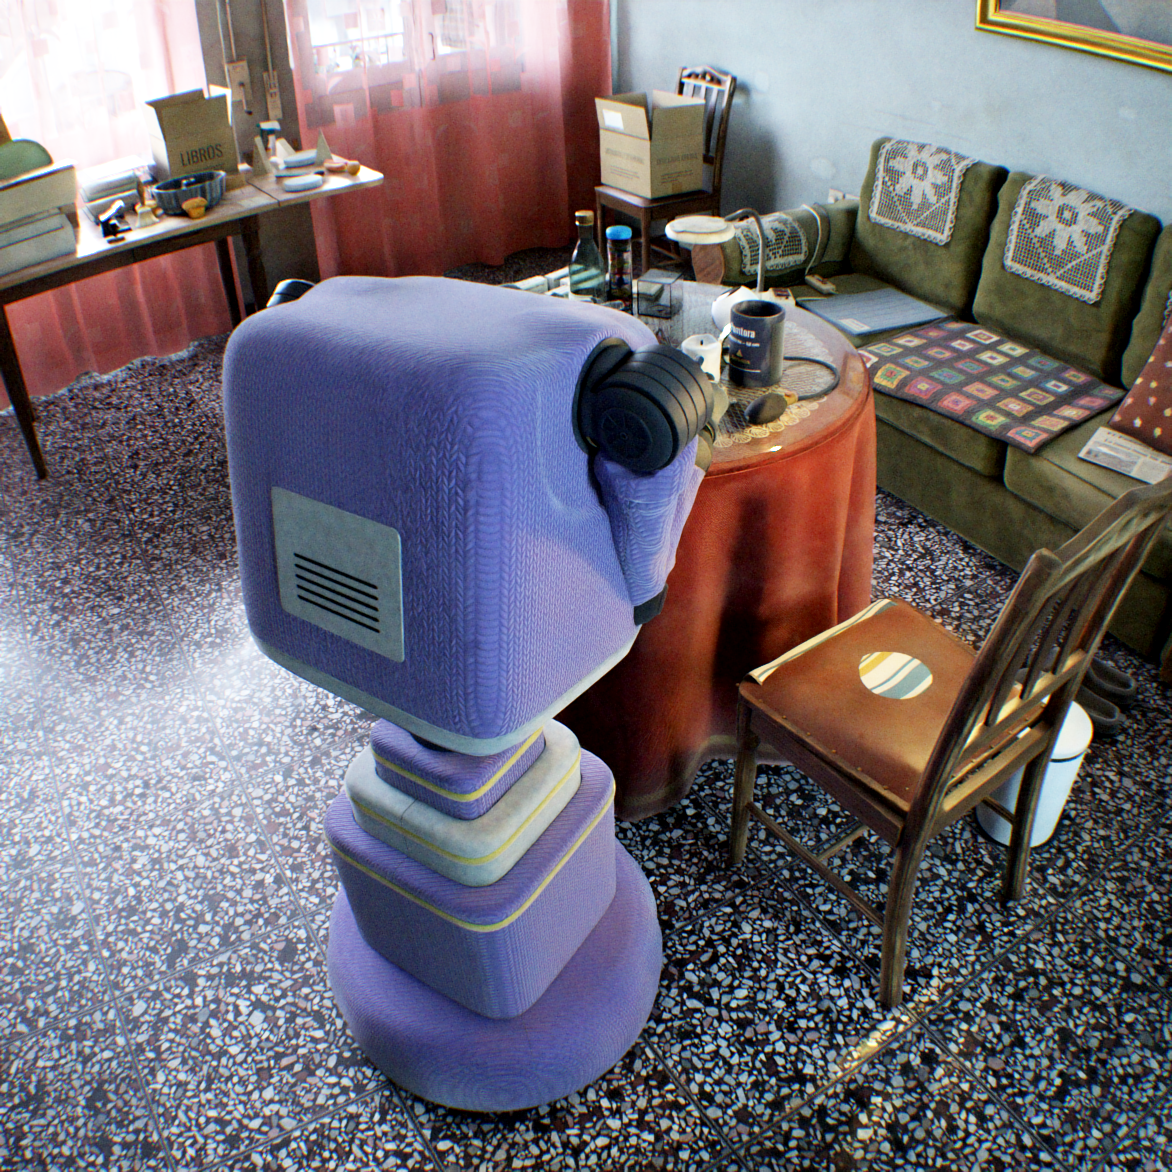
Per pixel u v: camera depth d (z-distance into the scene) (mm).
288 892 1864
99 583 2722
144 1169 1399
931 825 1384
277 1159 1430
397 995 1484
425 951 1427
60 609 2631
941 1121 1434
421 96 4211
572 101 4472
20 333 3632
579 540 1052
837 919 1767
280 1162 1426
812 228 3085
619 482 1020
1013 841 1704
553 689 1110
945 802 1428
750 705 1604
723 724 2005
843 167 3531
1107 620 1377
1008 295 2678
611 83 4548
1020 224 2579
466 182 4409
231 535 2883
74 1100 1491
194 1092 1520
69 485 3201
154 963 1729
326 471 1008
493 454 904
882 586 2553
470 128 4252
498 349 925
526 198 4601
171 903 1842
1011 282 2656
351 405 955
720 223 1868
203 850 1949
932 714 1516
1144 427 2210
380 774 1368
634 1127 1472
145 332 3961
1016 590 1075
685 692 1819
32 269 2813
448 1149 1450
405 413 920
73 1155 1406
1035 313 2624
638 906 1612
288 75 3833
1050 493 2221
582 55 4328
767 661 1860
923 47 2975
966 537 2568
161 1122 1471
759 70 3684
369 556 1017
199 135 3247
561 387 954
